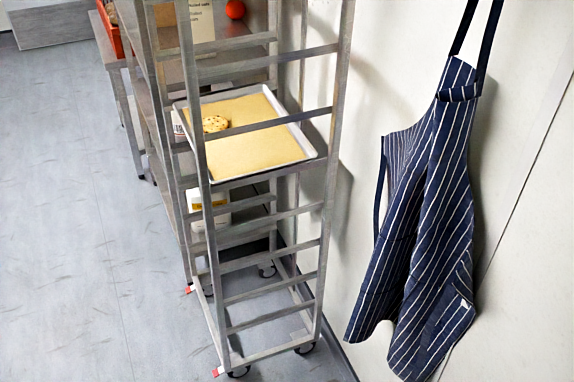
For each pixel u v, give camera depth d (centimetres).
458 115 89.5
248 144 153.9
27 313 232.6
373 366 178.2
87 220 274.6
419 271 115.2
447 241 110.0
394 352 139.2
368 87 132.4
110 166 306.8
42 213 278.3
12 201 285.0
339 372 212.2
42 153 315.5
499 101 90.4
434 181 98.6
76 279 246.4
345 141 153.3
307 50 121.1
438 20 100.2
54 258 255.8
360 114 140.1
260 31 200.8
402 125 121.8
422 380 139.4
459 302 117.4
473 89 87.8
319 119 167.7
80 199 286.3
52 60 398.0
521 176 89.5
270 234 230.5
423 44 106.5
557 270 87.6
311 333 208.4
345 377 209.2
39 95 362.3
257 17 199.9
